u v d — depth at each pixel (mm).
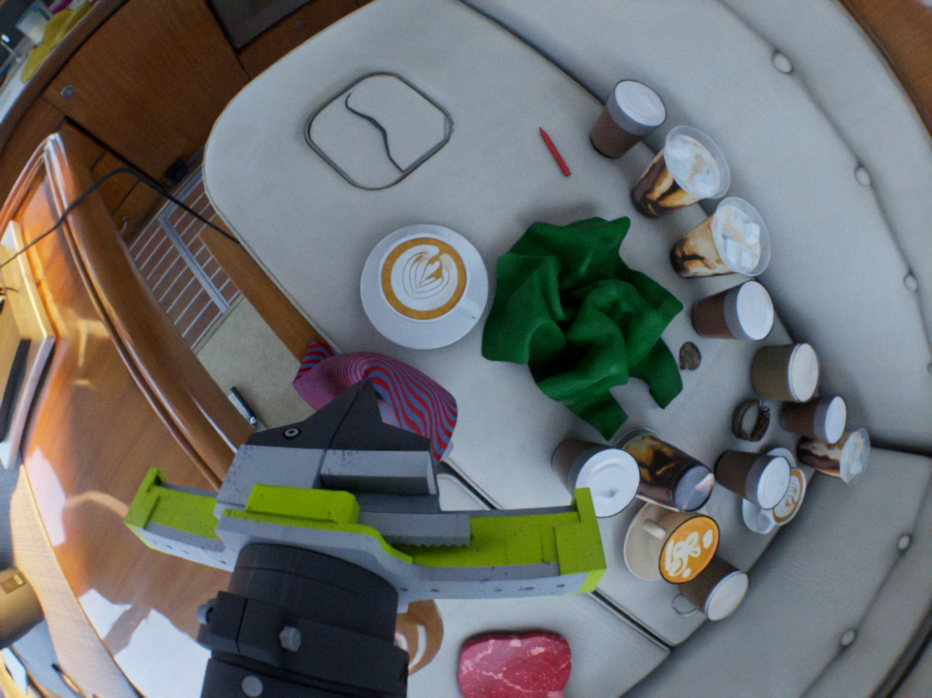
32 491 182
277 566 89
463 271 424
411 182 487
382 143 500
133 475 201
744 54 286
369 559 97
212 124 1026
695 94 387
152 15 469
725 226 390
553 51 518
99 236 195
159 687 186
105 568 191
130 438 202
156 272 1069
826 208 336
